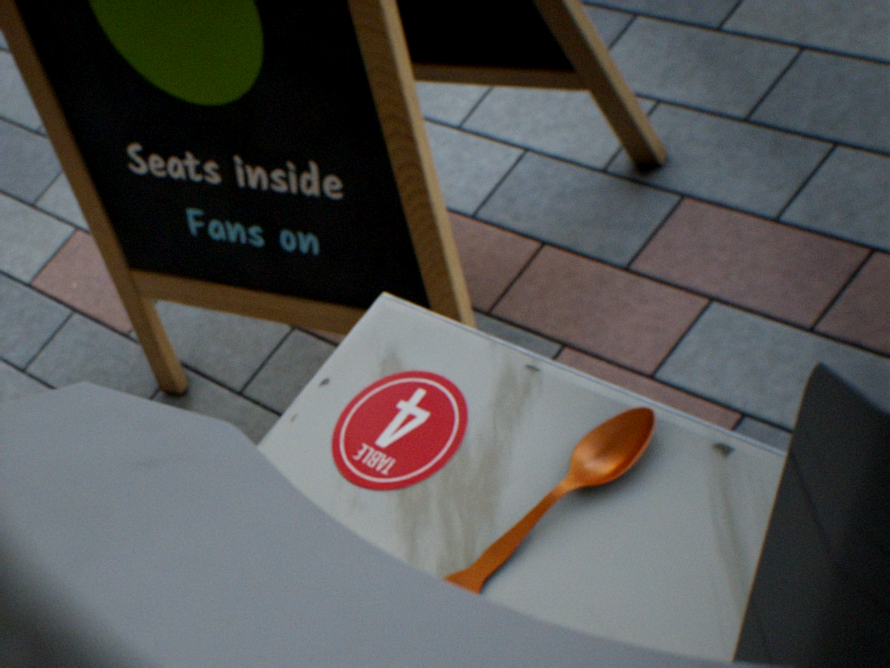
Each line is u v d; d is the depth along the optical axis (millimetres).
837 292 1483
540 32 1494
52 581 107
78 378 1868
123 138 1513
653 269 1586
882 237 1493
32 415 145
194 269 1597
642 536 575
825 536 160
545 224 1679
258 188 1450
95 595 104
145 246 1618
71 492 123
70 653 101
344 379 678
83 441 136
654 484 585
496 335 1628
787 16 1687
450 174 1779
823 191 1549
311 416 675
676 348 1525
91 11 1412
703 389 1487
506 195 1725
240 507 117
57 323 1937
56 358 1903
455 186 1766
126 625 100
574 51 1492
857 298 1469
